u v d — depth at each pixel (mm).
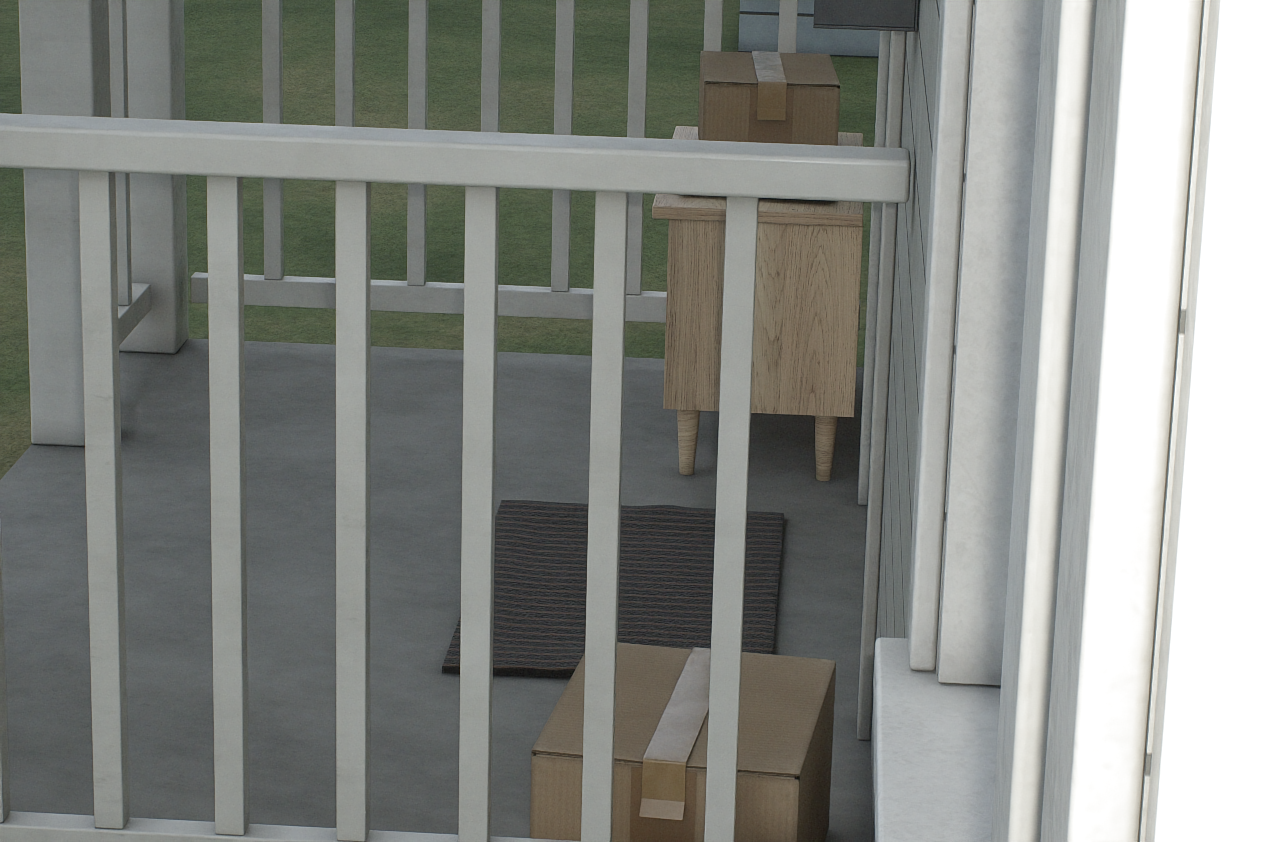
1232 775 762
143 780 3924
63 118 3250
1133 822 790
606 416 3270
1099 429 763
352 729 3387
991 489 2049
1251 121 717
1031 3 1959
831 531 4941
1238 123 717
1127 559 770
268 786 3917
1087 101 952
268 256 5818
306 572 4690
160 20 5662
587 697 3359
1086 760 786
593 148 3176
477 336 3255
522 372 5784
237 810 3423
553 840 3442
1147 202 745
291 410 5508
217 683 3383
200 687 4232
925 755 1973
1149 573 771
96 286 3267
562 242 5773
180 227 5826
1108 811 789
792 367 5112
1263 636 751
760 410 5136
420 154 3185
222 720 3395
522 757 4028
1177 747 761
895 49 3853
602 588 3323
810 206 5070
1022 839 1021
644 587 4648
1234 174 720
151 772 3949
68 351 5219
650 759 3461
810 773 3550
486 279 3237
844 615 4572
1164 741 761
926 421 2061
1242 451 739
